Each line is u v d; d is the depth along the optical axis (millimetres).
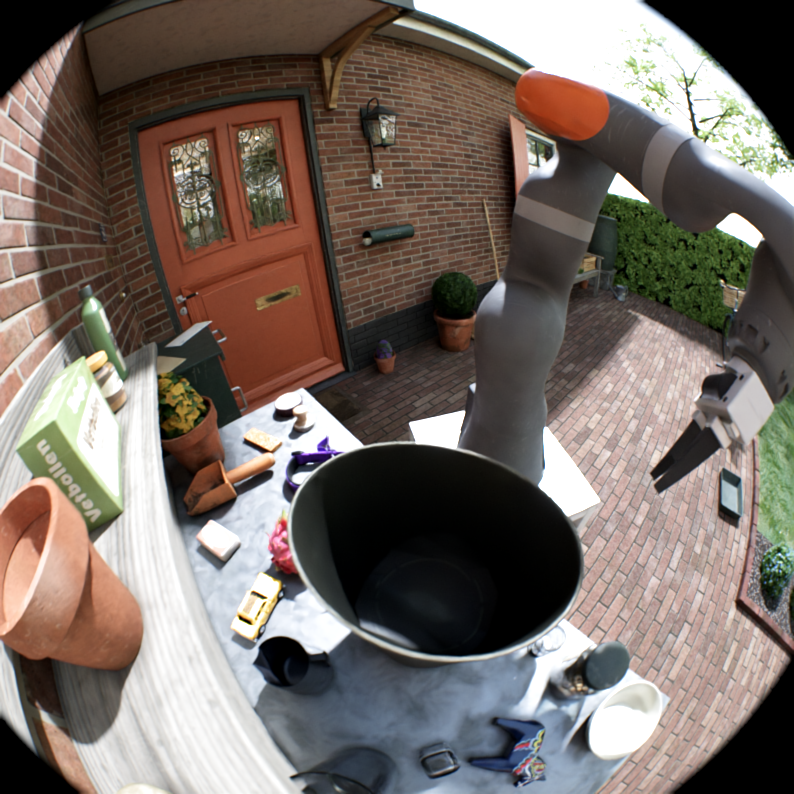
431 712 301
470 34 1177
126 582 183
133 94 703
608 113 167
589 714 222
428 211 2377
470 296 2474
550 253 400
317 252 2131
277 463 755
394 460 350
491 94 1984
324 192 1853
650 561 1038
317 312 2368
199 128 1182
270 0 399
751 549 689
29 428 168
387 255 2378
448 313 2609
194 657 142
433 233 2520
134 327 1333
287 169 1678
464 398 2281
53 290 408
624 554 1129
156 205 1314
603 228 3555
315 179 1779
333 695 336
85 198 661
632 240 3634
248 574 521
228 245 1730
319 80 1305
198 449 677
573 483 671
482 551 376
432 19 990
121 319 1078
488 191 2625
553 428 1916
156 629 154
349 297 2370
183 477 741
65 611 78
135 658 130
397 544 431
